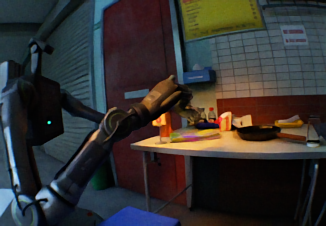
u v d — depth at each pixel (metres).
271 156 0.541
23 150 0.396
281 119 1.028
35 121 0.602
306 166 0.924
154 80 1.545
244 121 1.072
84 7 2.163
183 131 1.163
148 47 1.541
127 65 1.712
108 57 1.878
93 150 0.392
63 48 2.600
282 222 0.945
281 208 1.037
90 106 2.149
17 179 0.318
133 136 1.771
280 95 1.015
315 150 0.446
